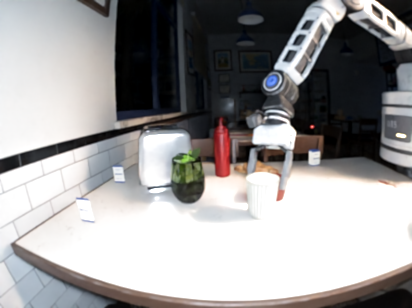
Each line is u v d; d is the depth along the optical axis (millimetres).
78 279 242
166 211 491
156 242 361
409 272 168
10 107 359
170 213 481
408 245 213
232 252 325
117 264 288
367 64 4879
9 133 359
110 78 865
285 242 333
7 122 352
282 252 306
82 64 656
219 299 222
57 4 463
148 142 579
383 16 393
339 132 1501
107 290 234
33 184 433
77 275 243
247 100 5664
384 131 590
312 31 410
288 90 449
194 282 256
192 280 261
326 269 239
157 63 1668
